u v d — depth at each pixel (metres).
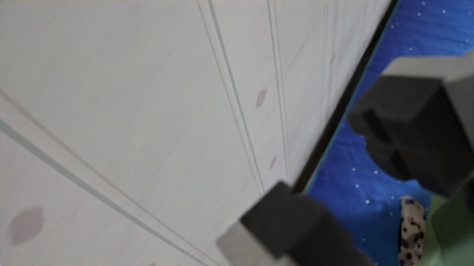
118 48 0.120
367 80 0.531
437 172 0.055
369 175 0.467
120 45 0.120
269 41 0.226
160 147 0.168
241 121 0.240
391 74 0.063
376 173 0.466
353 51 0.482
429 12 0.574
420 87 0.055
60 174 0.119
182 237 0.233
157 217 0.193
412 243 0.377
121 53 0.122
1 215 0.103
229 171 0.258
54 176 0.117
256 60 0.221
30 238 0.117
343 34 0.392
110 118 0.131
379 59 0.545
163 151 0.172
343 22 0.371
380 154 0.067
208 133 0.205
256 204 0.060
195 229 0.247
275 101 0.283
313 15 0.279
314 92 0.380
